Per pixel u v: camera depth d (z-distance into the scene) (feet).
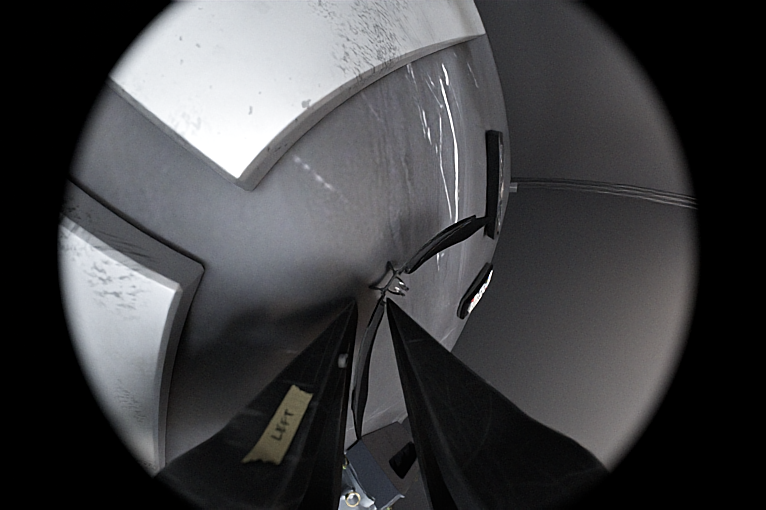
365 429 0.471
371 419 0.469
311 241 0.177
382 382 0.410
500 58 0.568
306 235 0.171
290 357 0.186
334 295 0.218
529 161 1.149
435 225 0.368
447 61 0.259
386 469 0.331
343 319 0.168
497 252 1.305
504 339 0.918
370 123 0.185
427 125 0.264
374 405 0.434
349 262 0.222
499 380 0.779
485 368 0.891
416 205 0.297
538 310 0.848
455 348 1.122
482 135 0.507
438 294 0.499
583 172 0.785
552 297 0.812
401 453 0.507
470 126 0.409
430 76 0.234
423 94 0.235
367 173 0.205
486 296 1.186
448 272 0.511
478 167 0.520
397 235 0.280
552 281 0.859
